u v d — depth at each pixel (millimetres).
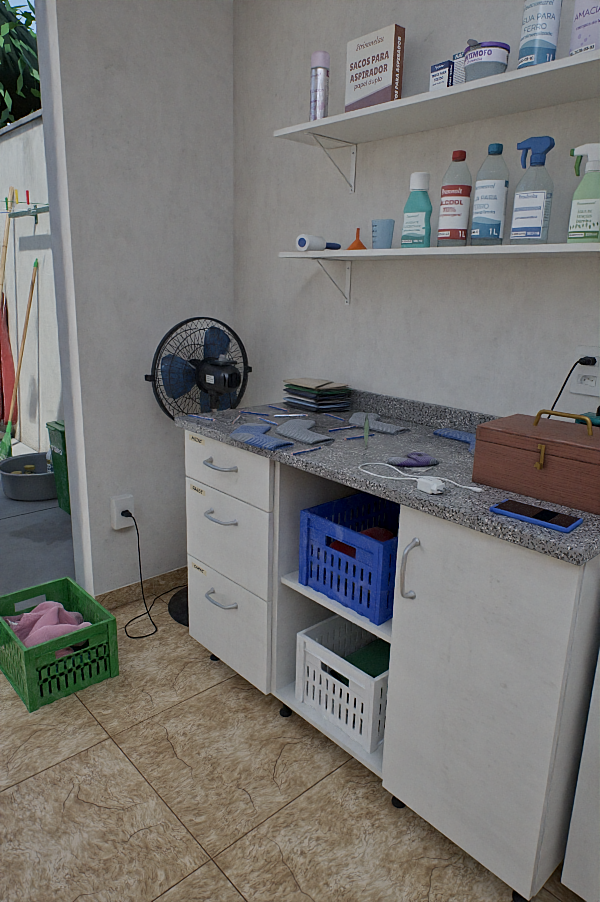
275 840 1499
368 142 1990
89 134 2105
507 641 1206
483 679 1262
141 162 2249
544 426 1357
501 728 1247
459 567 1264
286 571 1791
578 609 1108
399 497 1317
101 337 2280
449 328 1869
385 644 1938
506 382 1756
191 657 2221
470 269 1787
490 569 1210
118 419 2393
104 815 1556
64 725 1865
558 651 1128
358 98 1843
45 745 1783
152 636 2345
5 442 4317
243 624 1904
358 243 1915
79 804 1587
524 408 1727
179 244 2419
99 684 2059
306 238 1938
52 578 2776
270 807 1594
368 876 1415
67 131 2056
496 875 1313
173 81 2269
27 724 1865
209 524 1965
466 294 1808
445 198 1655
